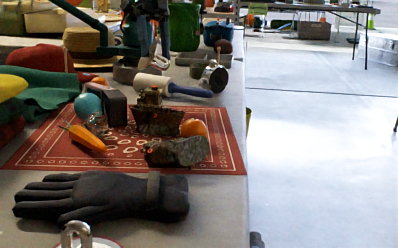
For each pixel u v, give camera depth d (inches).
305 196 91.91
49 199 24.13
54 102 42.54
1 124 31.59
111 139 35.12
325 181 99.13
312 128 133.67
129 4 45.30
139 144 34.37
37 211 23.04
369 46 252.14
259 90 175.05
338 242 76.38
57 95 44.02
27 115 37.34
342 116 146.72
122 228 23.15
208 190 27.62
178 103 45.59
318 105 158.14
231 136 36.97
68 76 46.23
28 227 22.85
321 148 118.27
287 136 126.00
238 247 21.99
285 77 199.74
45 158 31.10
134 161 31.28
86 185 24.41
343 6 219.63
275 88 179.32
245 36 327.12
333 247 74.89
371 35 249.95
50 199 24.12
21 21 82.76
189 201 26.19
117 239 22.19
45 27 82.16
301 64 231.32
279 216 83.79
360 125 138.47
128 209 23.56
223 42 73.90
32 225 23.04
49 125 37.57
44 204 23.22
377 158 113.32
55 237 22.12
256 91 173.33
